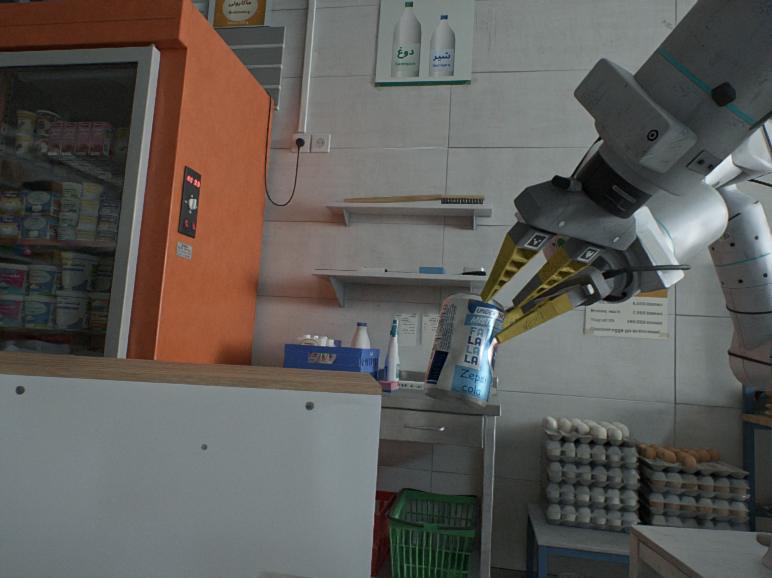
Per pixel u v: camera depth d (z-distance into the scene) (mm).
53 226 1881
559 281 569
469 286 2220
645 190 453
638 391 2112
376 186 2392
